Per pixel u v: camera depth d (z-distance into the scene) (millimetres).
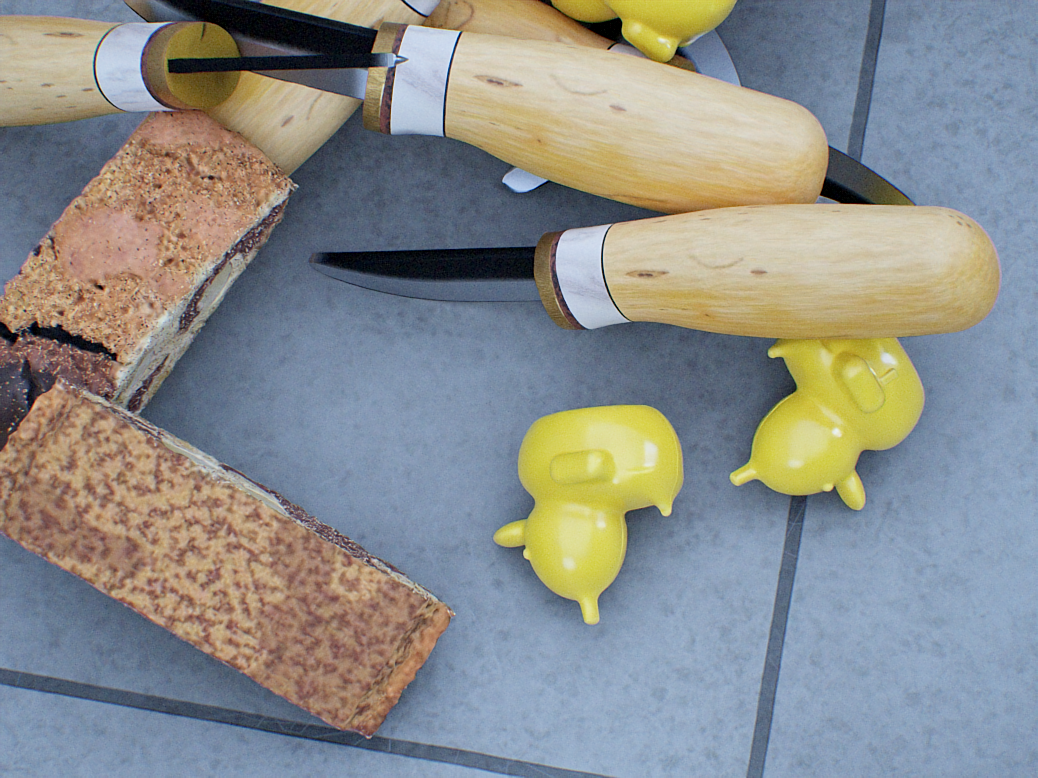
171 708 651
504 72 636
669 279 634
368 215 694
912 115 701
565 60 635
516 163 649
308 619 629
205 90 644
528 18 668
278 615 628
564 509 643
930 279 608
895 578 660
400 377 679
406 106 644
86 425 623
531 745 647
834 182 659
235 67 623
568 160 641
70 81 643
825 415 649
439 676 653
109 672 654
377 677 632
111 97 642
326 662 630
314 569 628
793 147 632
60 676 654
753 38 709
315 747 648
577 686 652
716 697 651
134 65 635
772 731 648
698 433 673
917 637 655
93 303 642
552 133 637
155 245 642
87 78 641
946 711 649
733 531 665
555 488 641
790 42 709
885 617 657
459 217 693
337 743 648
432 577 661
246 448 673
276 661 629
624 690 652
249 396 678
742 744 647
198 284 643
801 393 655
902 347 649
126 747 648
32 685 654
